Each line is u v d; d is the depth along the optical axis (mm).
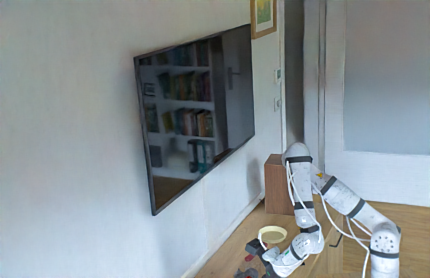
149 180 1753
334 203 1821
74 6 1437
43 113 1362
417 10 3643
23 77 1293
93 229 1590
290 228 2563
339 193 1807
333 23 3855
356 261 3375
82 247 1551
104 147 1603
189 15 2022
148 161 1729
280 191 2656
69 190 1476
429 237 3620
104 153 1606
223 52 2188
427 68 3738
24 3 1281
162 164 1808
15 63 1268
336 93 4013
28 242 1355
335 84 3993
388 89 3880
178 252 2101
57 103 1405
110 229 1668
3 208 1272
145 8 1746
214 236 2411
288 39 4362
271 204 2697
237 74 2343
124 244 1747
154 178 1767
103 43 1560
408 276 2078
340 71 3948
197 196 2215
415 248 3492
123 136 1689
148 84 1686
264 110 2886
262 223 2631
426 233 3674
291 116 4571
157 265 1958
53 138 1402
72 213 1497
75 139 1481
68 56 1429
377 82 3892
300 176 1798
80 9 1459
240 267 2253
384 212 4010
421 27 3668
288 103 4544
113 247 1692
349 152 4130
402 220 3873
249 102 2505
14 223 1307
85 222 1552
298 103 4504
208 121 2112
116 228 1698
